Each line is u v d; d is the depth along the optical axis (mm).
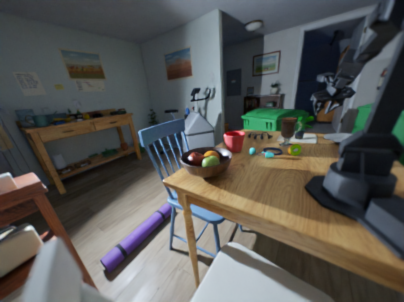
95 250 1164
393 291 790
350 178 369
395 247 280
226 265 563
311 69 5369
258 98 3774
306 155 695
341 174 388
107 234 1295
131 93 3073
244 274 531
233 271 543
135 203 1651
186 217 662
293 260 972
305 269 919
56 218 663
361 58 443
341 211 368
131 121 2588
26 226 678
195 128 1794
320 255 381
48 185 2215
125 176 2263
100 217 1496
